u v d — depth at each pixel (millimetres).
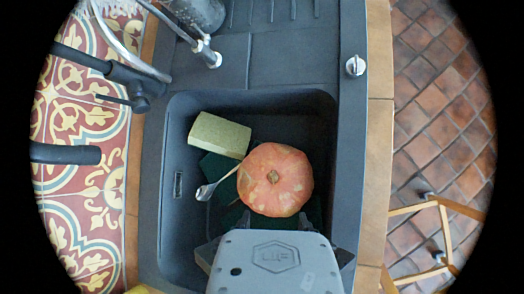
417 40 1075
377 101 346
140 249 473
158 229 460
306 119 569
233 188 548
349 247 337
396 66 1106
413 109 1069
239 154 529
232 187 549
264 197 438
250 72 423
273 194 435
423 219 1019
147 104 392
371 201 340
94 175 426
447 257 808
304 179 441
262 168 448
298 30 397
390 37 343
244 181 457
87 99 402
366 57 347
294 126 578
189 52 461
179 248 526
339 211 346
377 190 338
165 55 483
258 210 452
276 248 166
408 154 1065
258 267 141
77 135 386
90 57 310
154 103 483
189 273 486
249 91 430
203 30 433
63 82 346
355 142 346
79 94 383
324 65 379
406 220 1050
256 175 445
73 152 202
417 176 1044
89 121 410
